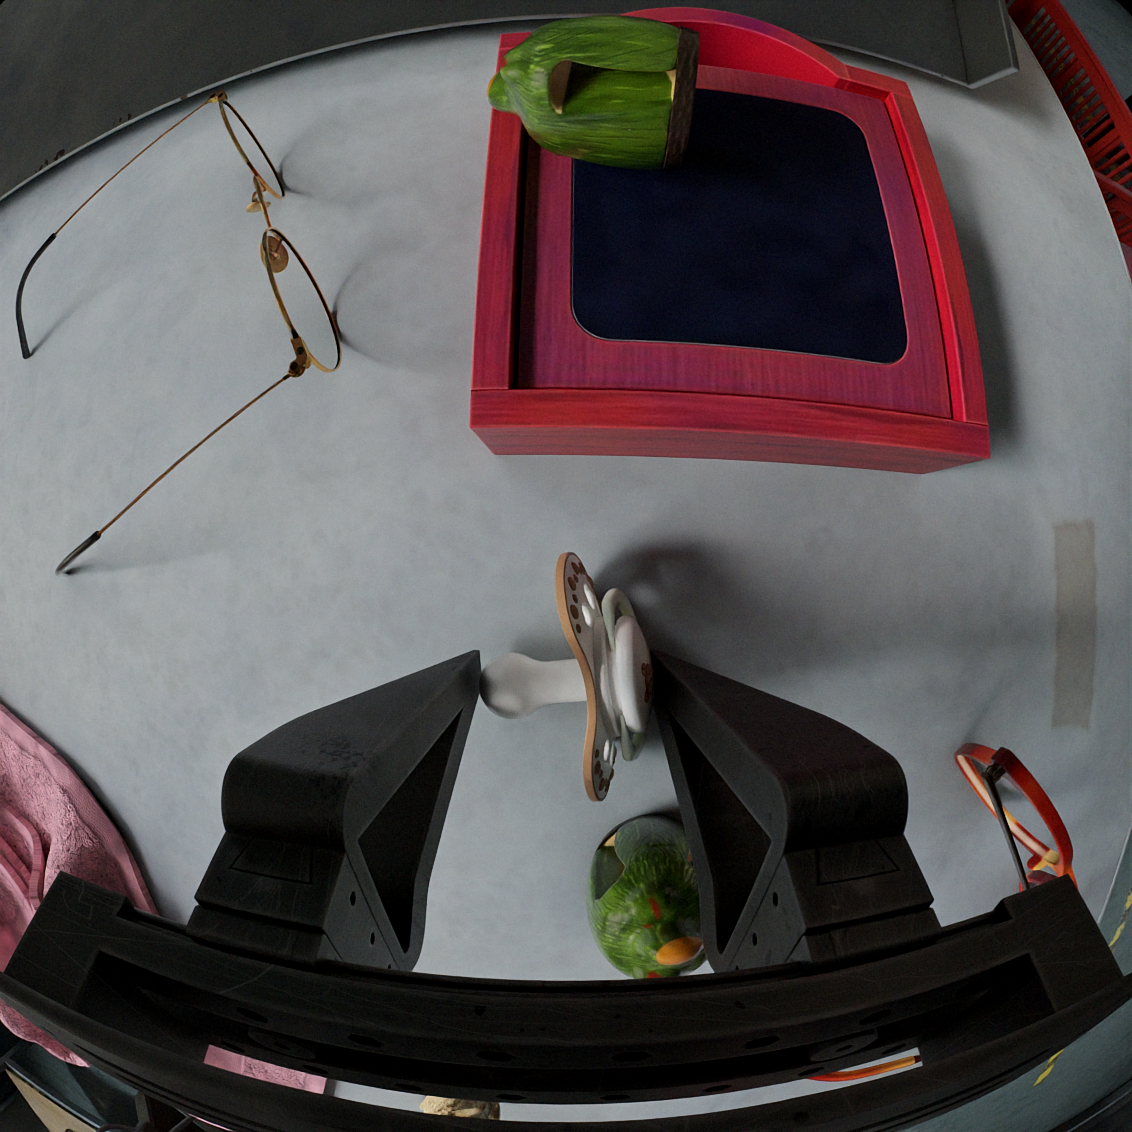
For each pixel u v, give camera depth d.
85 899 0.053
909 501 0.144
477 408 0.114
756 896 0.075
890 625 0.146
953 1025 0.056
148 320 0.151
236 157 0.148
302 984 0.051
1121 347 0.137
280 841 0.068
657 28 0.075
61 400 0.153
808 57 0.107
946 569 0.144
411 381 0.148
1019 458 0.142
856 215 0.113
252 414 0.150
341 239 0.147
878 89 0.107
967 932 0.054
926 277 0.113
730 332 0.115
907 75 0.136
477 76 0.143
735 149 0.113
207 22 0.119
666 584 0.148
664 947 0.107
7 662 0.159
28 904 0.142
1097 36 0.615
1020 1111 0.755
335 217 0.147
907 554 0.145
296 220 0.148
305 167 0.147
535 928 0.153
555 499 0.148
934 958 0.050
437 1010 0.050
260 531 0.151
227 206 0.148
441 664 0.128
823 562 0.146
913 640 0.145
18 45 0.098
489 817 0.152
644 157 0.097
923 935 0.053
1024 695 0.144
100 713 0.157
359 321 0.148
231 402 0.151
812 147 0.112
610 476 0.147
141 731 0.156
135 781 0.157
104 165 0.150
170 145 0.148
